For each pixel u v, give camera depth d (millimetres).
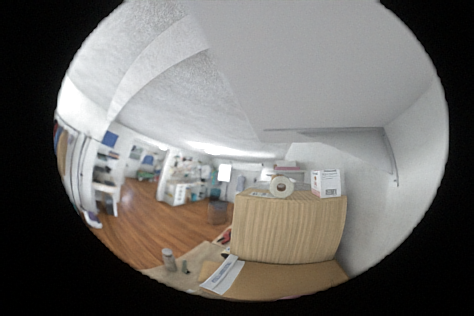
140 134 1774
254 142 1404
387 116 80
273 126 158
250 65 63
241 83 82
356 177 173
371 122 105
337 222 128
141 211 982
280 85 80
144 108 678
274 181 248
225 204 1937
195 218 1610
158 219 1030
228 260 97
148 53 157
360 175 160
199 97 563
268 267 73
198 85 466
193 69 365
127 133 1429
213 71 383
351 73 51
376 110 78
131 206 927
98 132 551
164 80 407
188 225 1235
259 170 3739
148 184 2760
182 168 2863
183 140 1744
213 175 3575
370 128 117
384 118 86
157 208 1427
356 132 132
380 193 82
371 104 73
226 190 3306
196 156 3858
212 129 1061
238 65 64
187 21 103
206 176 3574
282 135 192
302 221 159
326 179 207
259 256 115
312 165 535
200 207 2333
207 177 3693
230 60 60
